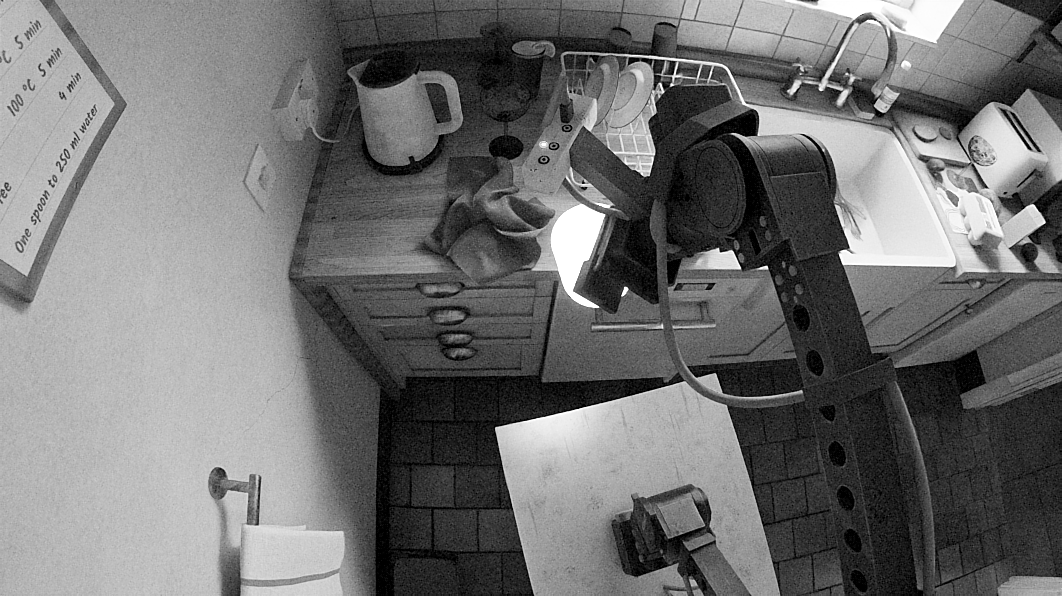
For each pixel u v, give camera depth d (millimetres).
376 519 1357
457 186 958
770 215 235
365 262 881
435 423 1650
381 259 885
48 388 296
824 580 1374
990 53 955
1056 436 1557
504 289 1028
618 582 644
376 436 1449
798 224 231
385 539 1429
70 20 286
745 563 650
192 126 525
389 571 1415
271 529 560
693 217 302
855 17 885
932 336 1428
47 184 284
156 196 464
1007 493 1455
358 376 1307
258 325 743
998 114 954
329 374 1080
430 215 929
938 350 1525
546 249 899
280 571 559
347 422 1185
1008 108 975
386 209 935
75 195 321
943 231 978
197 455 532
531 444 741
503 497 1542
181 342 521
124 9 354
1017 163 918
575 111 365
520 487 711
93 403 353
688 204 305
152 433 444
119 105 367
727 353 1528
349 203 942
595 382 1727
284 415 822
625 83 954
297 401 887
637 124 980
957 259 937
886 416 215
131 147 409
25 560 238
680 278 919
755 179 241
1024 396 1664
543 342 1312
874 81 1139
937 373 1733
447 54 1122
